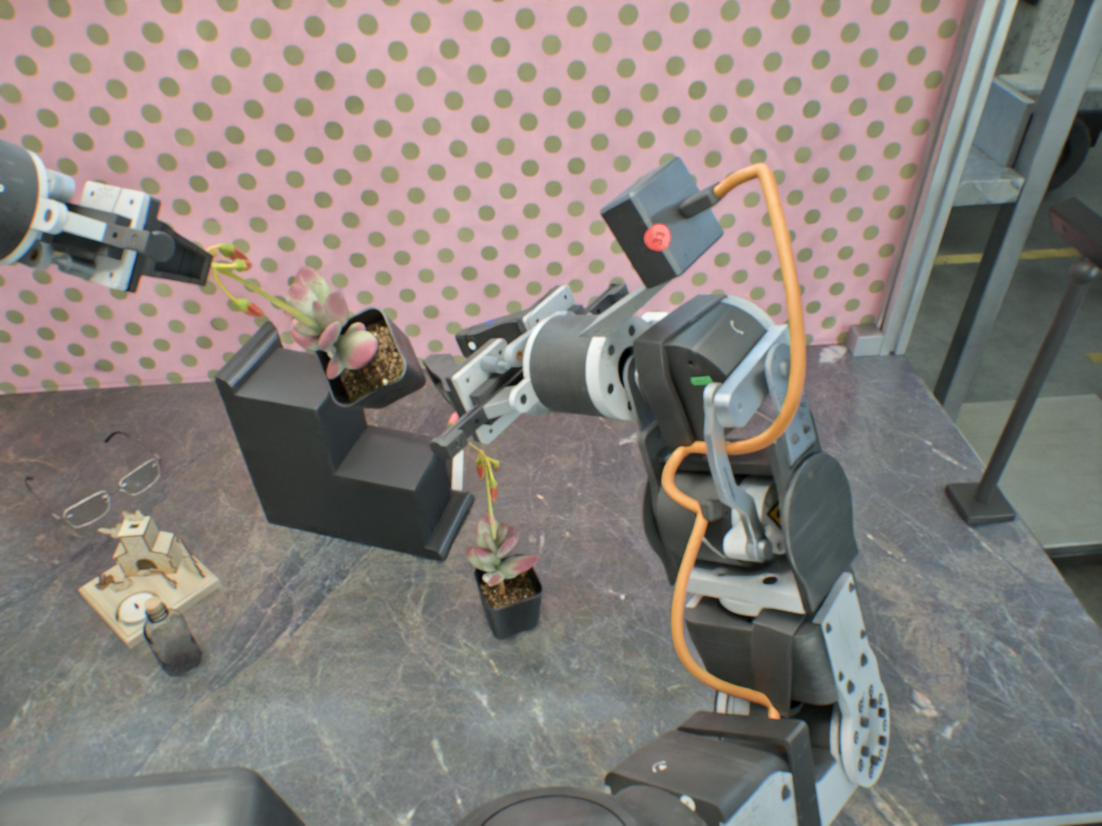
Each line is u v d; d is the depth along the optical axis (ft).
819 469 1.311
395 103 3.282
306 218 3.561
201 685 2.761
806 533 1.281
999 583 3.037
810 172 3.616
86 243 1.239
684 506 1.350
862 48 3.294
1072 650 2.814
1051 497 6.520
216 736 2.620
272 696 2.725
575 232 3.708
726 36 3.222
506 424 1.580
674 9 3.144
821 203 3.716
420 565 3.144
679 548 1.442
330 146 3.370
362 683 2.757
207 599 3.036
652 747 1.308
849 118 3.474
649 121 3.412
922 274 3.848
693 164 3.548
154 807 0.941
